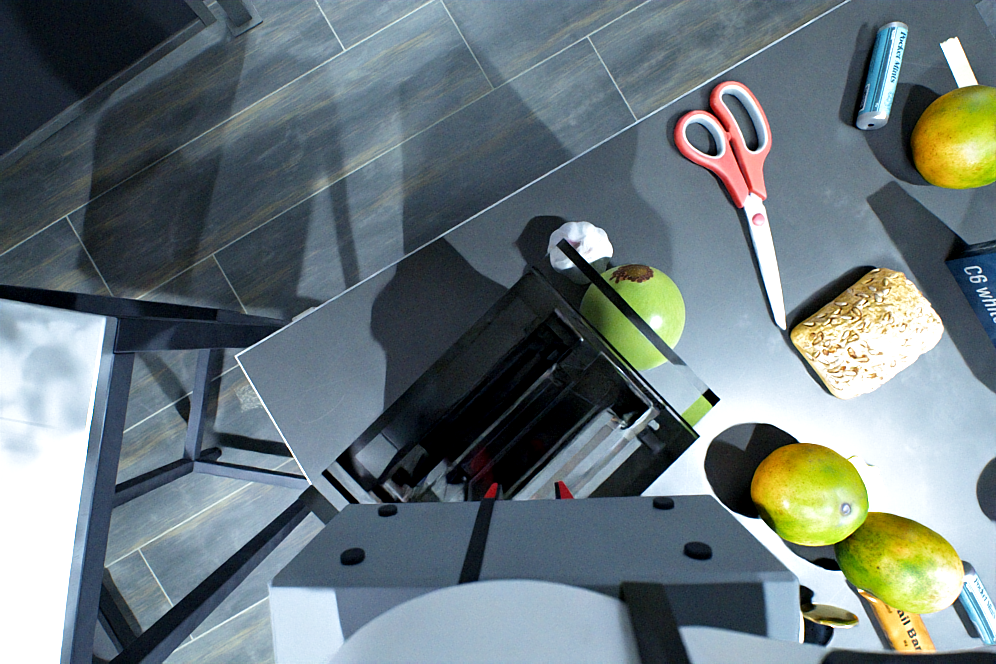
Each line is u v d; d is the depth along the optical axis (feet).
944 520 1.343
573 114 4.344
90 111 4.313
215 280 4.329
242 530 4.344
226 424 4.337
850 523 1.132
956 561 1.090
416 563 0.375
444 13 4.331
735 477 1.338
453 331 1.330
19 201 4.312
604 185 1.331
